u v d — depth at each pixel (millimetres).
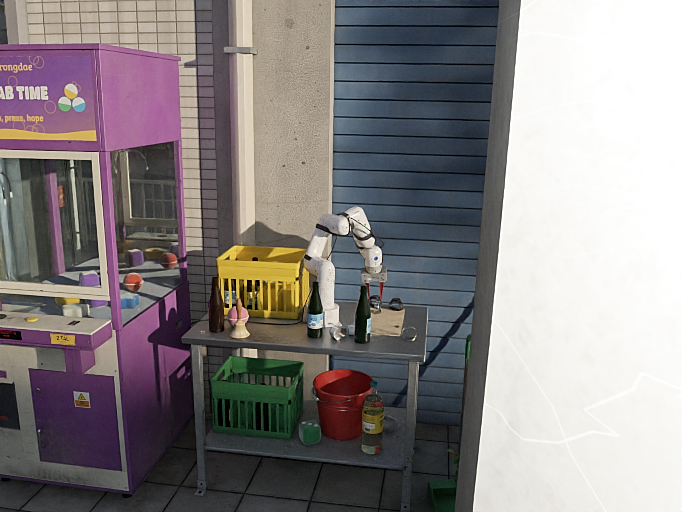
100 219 2344
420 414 3353
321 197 3043
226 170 3084
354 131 3045
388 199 3099
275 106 2970
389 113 2998
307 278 2991
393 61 2938
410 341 2555
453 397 3313
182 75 3002
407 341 2555
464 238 3089
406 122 2996
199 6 2911
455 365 3256
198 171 3107
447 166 3015
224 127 3033
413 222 3115
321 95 2925
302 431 2729
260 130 3009
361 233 2744
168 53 2987
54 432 2616
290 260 3006
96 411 2557
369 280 2873
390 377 3330
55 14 3024
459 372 3262
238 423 2800
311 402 3135
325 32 2853
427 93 2947
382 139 3033
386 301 3231
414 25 2889
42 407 2595
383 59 2942
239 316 2564
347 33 2937
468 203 3043
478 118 2942
